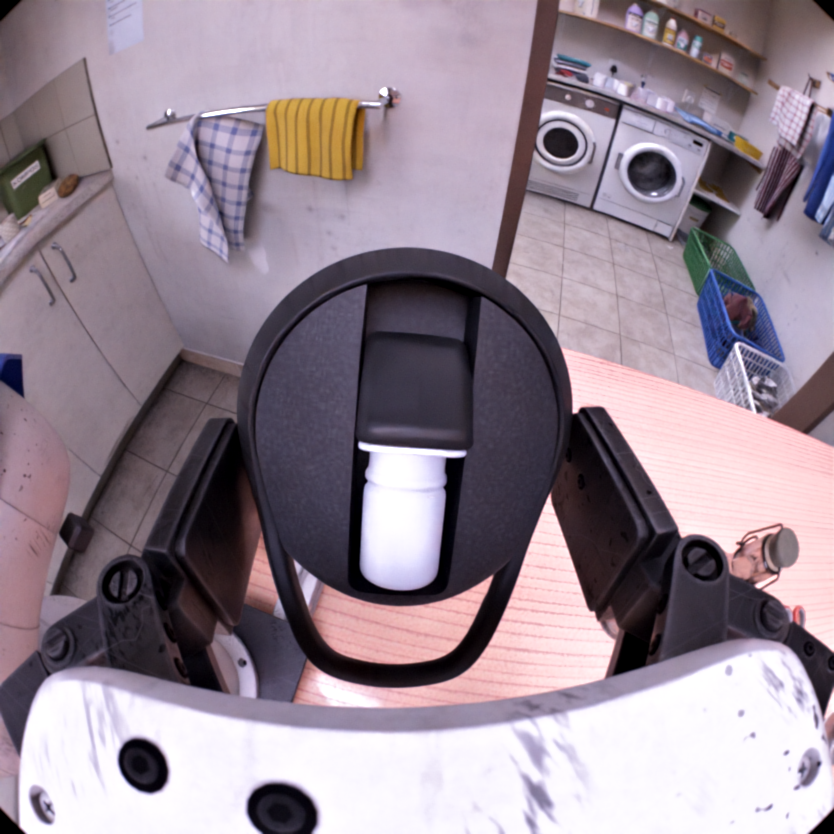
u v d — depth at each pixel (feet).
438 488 0.251
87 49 1.272
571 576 1.219
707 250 7.369
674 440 1.520
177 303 3.944
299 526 0.259
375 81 1.676
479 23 1.258
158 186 2.585
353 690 1.005
